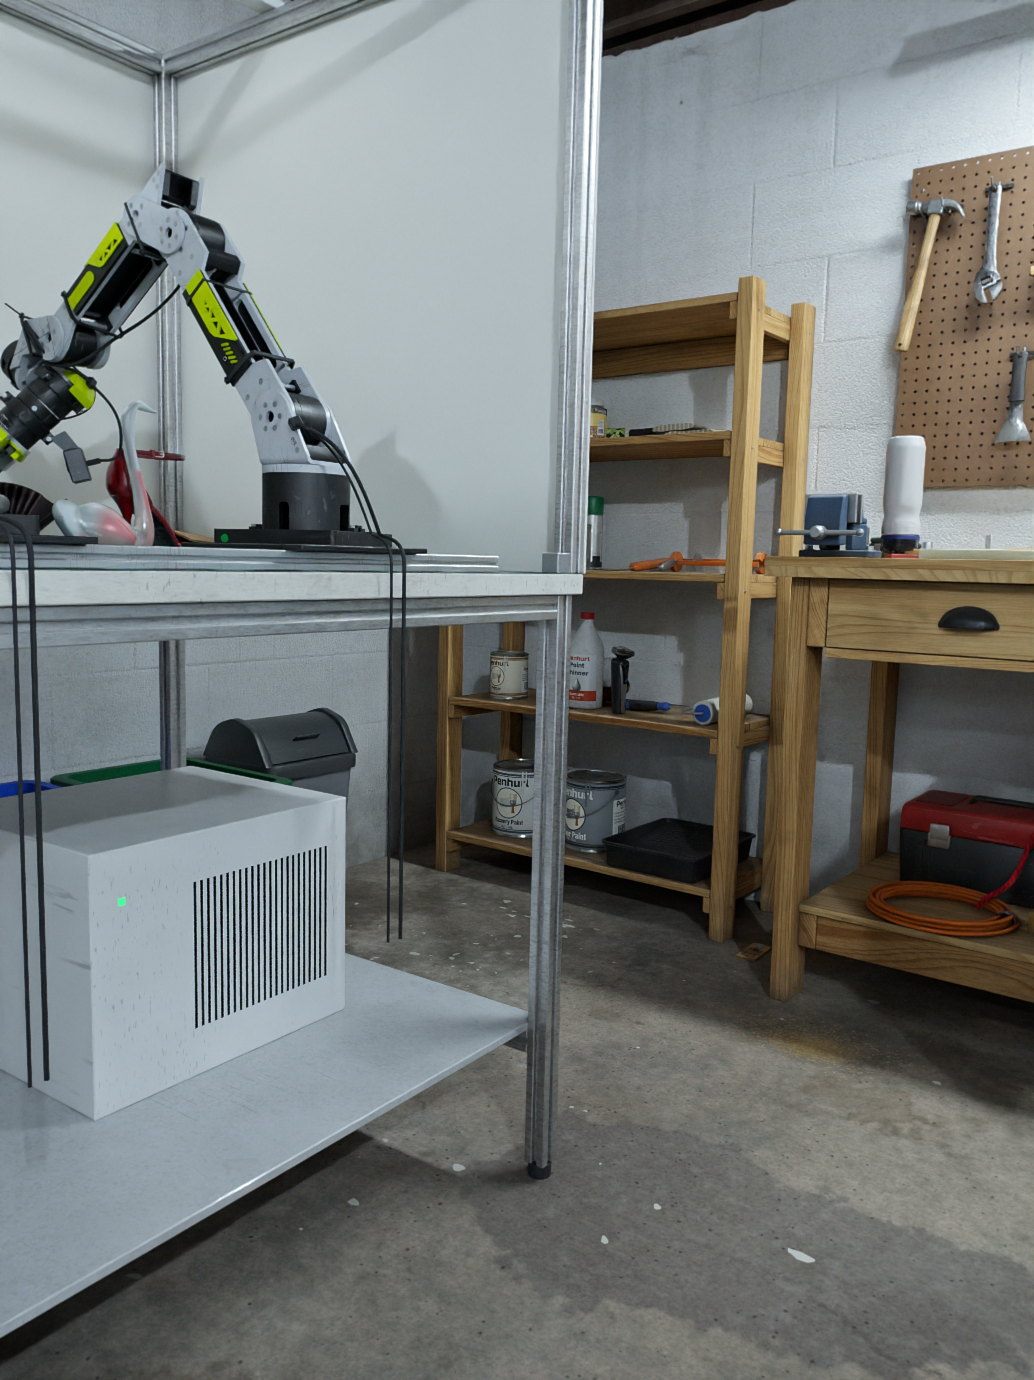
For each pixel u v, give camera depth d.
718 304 2.416
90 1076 1.232
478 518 1.558
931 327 2.440
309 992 1.497
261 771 2.462
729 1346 1.221
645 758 3.019
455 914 2.684
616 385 2.980
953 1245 1.413
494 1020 1.532
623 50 2.904
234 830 1.363
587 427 1.439
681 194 2.816
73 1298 1.274
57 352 1.327
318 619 1.096
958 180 2.381
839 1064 1.921
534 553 1.506
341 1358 1.189
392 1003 1.582
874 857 2.552
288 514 1.143
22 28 1.666
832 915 2.148
